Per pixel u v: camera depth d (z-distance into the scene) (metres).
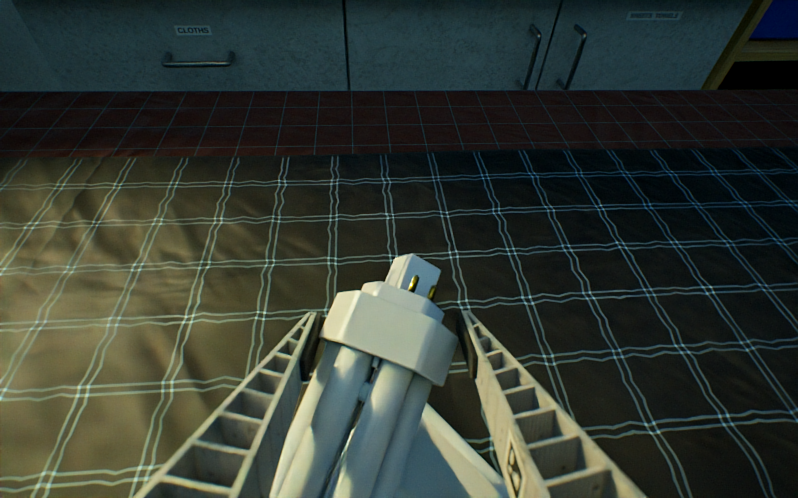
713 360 0.320
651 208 0.437
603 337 0.330
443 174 0.459
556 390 0.298
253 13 0.633
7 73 1.119
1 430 0.264
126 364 0.297
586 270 0.375
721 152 0.514
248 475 0.082
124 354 0.302
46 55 0.637
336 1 0.636
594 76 0.786
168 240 0.377
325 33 0.667
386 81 0.739
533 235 0.402
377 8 0.651
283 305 0.336
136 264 0.357
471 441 0.272
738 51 0.802
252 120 0.515
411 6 0.655
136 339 0.310
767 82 1.147
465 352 0.141
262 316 0.328
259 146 0.480
